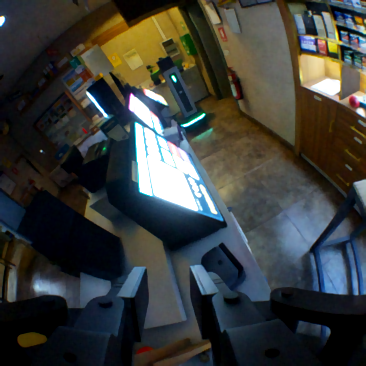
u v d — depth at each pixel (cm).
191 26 212.2
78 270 40.9
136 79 318.4
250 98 201.3
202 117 276.5
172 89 233.9
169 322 35.1
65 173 392.5
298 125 136.7
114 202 31.7
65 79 262.1
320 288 78.6
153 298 41.1
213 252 32.6
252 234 140.4
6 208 184.5
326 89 87.4
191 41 241.1
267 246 127.7
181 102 252.7
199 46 242.5
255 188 167.8
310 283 92.9
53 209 37.7
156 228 41.6
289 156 171.7
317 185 136.4
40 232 30.4
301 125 132.3
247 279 37.9
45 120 297.6
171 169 38.2
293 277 102.5
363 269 72.2
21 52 122.7
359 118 64.6
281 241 124.5
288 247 118.7
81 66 104.5
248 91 194.7
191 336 33.3
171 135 62.3
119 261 53.7
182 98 248.6
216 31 159.2
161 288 42.3
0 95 172.3
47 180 373.5
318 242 87.9
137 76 314.4
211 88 322.0
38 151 341.4
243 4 86.6
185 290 42.6
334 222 64.0
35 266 256.3
